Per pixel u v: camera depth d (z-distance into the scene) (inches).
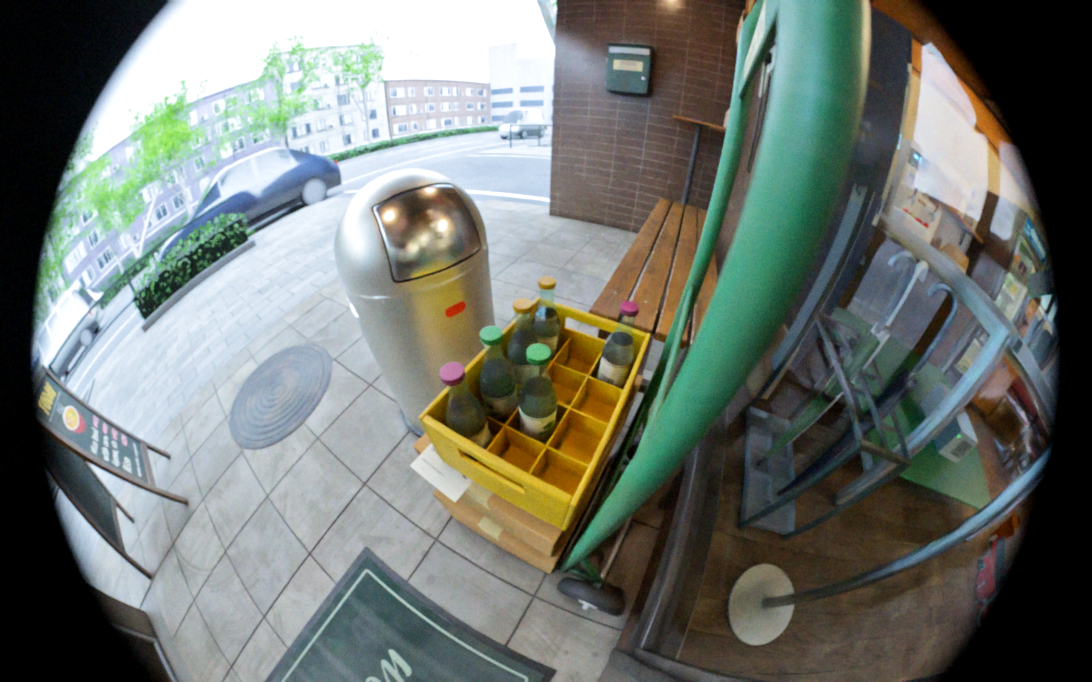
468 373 16.91
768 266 2.39
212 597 12.05
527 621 20.53
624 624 20.07
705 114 56.32
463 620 20.10
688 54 46.51
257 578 17.23
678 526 23.68
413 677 14.62
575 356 24.31
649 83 54.85
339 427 34.94
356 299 20.70
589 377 20.30
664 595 18.35
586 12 47.29
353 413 36.90
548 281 18.83
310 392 38.74
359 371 42.85
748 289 2.67
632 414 38.82
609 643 18.72
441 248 19.97
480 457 12.91
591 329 51.90
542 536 14.59
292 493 26.68
